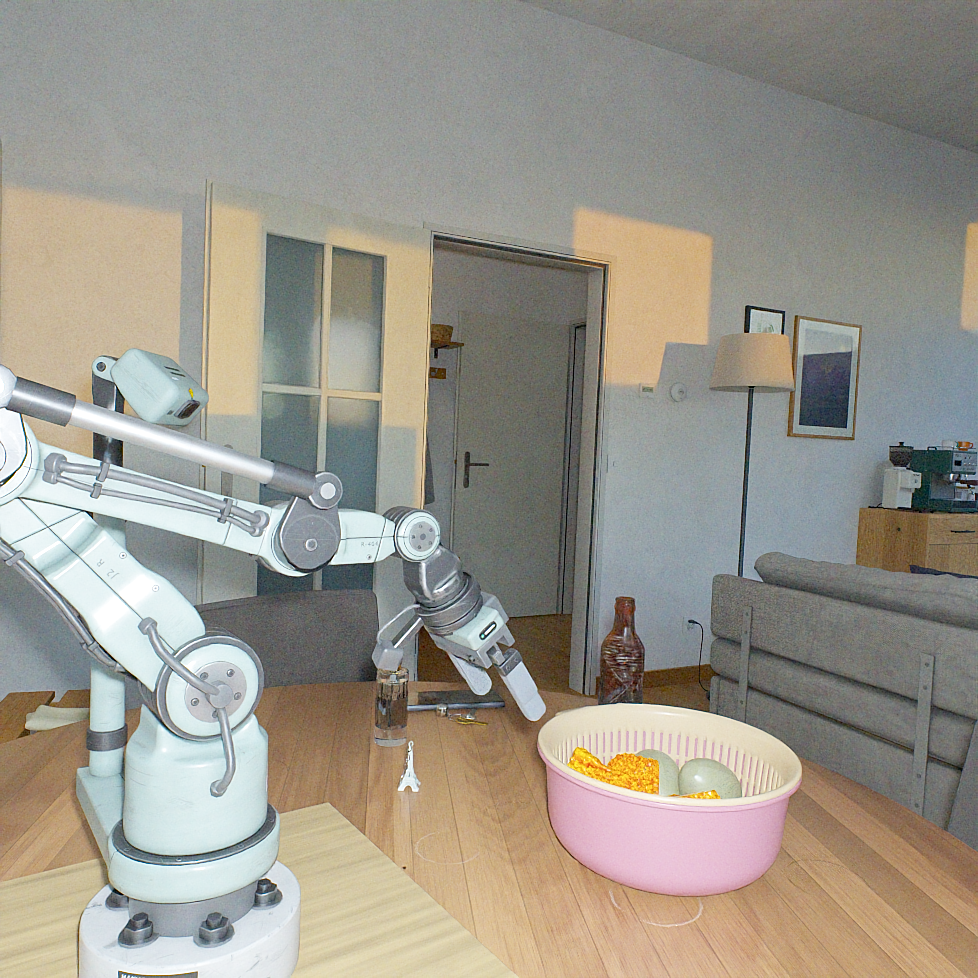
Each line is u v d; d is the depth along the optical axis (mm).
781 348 3548
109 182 2725
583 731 866
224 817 516
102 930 516
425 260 3194
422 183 3229
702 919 664
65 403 438
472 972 559
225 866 508
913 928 664
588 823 701
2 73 2567
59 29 2629
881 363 4531
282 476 514
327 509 550
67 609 493
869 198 4398
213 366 2736
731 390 3878
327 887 658
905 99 4121
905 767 2422
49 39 2619
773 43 3624
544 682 3931
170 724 509
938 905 700
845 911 685
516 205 3426
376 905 636
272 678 1402
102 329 2745
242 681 526
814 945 634
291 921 542
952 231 4733
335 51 3038
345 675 1496
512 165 3405
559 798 735
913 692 2404
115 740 648
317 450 2997
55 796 836
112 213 2735
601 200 3618
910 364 4643
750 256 4039
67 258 2683
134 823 512
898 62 3747
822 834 825
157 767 503
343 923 610
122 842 520
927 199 4615
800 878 736
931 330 4707
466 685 1288
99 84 2692
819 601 2724
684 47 3693
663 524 3902
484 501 5236
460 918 650
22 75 2592
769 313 4101
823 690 2696
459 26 3256
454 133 3277
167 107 2790
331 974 551
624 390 3744
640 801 661
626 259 3700
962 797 945
